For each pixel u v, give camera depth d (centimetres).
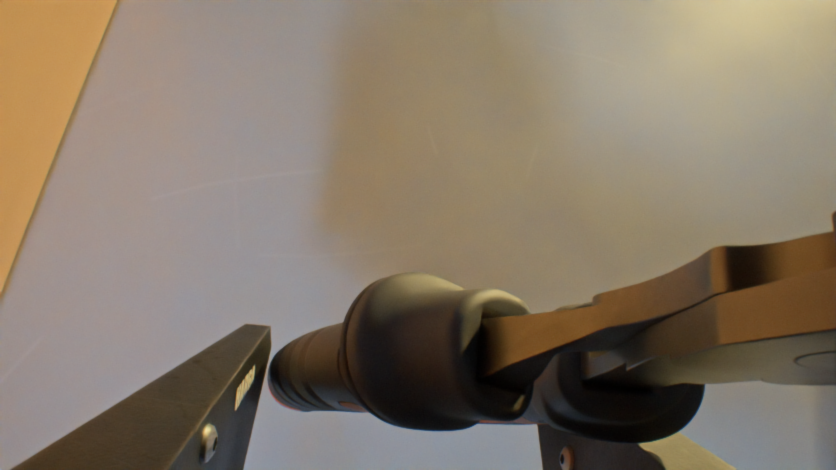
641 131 38.3
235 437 11.7
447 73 36.4
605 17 41.4
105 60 31.5
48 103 26.7
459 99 35.9
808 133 42.0
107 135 30.0
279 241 30.0
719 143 39.5
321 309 29.3
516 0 40.0
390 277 8.5
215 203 30.0
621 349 6.9
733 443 31.7
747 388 33.2
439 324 7.7
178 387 9.8
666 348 5.5
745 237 37.1
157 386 9.8
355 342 7.9
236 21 34.3
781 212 38.6
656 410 8.5
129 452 7.4
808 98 43.3
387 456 27.5
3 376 25.0
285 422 27.0
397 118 34.4
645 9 42.7
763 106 41.9
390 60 35.8
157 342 27.0
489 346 7.7
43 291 26.6
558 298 32.5
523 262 32.8
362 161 32.8
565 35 39.9
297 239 30.3
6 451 24.1
